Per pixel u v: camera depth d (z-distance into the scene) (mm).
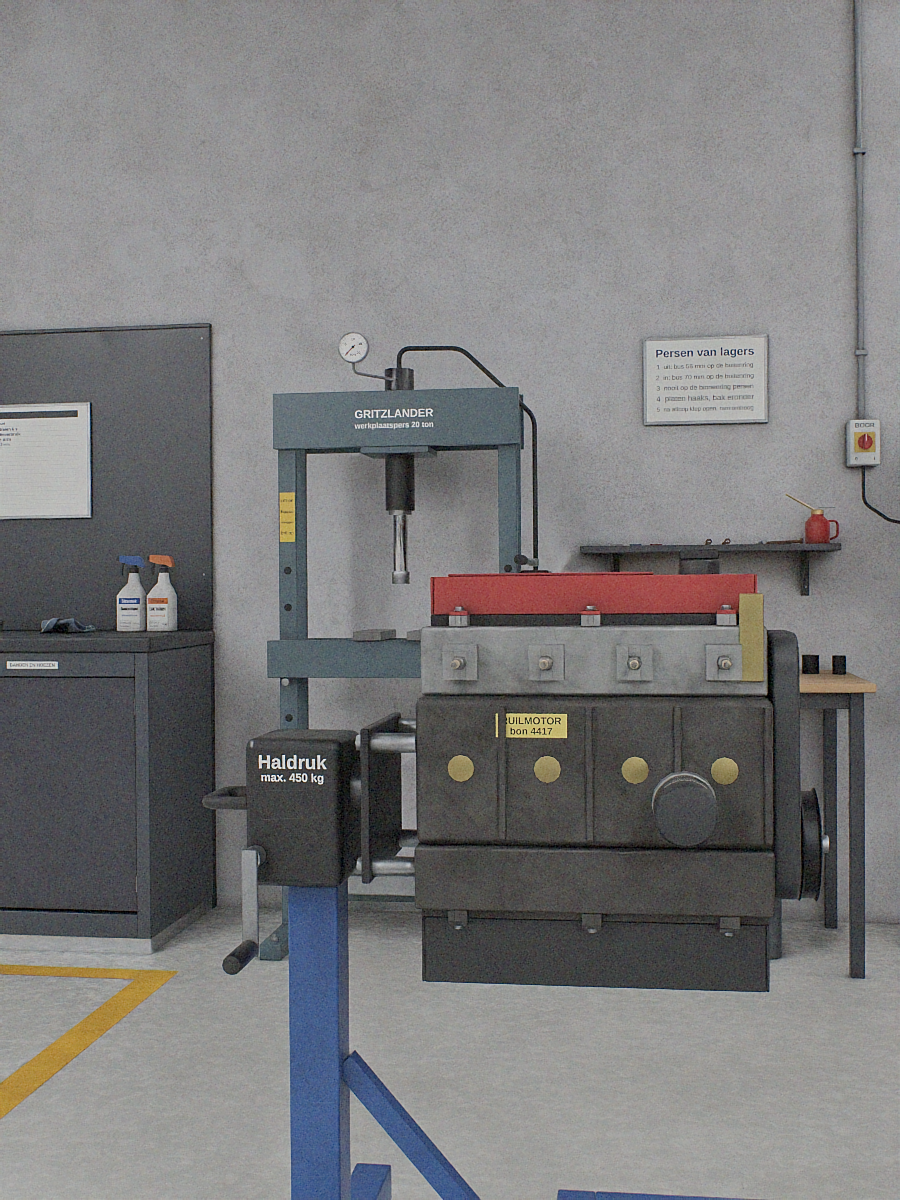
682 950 1759
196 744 4845
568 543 4868
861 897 4056
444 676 1779
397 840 1993
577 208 4857
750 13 4769
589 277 4853
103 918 4408
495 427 4433
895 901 4717
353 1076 1907
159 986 4034
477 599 1825
